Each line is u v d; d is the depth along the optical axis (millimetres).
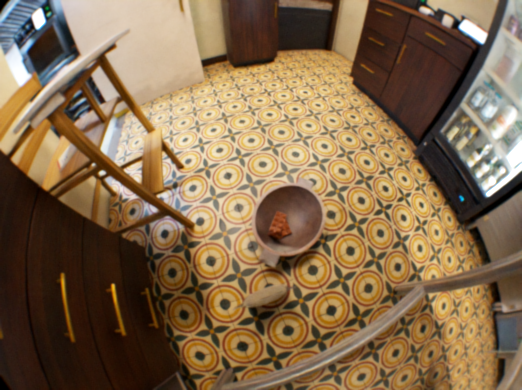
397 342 542
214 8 1149
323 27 1690
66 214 284
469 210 682
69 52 540
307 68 1631
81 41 538
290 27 1618
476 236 755
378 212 867
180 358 529
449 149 741
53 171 317
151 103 1372
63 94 156
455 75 537
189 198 902
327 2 1358
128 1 528
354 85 1488
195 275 722
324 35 1804
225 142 1085
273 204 827
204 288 697
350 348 412
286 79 1483
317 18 1558
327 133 1131
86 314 227
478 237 749
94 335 213
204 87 1437
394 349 527
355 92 1426
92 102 326
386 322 444
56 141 454
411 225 826
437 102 752
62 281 186
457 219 828
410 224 829
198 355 546
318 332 609
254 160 1016
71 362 99
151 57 1042
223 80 1488
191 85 1477
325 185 941
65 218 277
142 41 883
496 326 367
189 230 821
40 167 347
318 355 423
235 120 1185
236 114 1218
